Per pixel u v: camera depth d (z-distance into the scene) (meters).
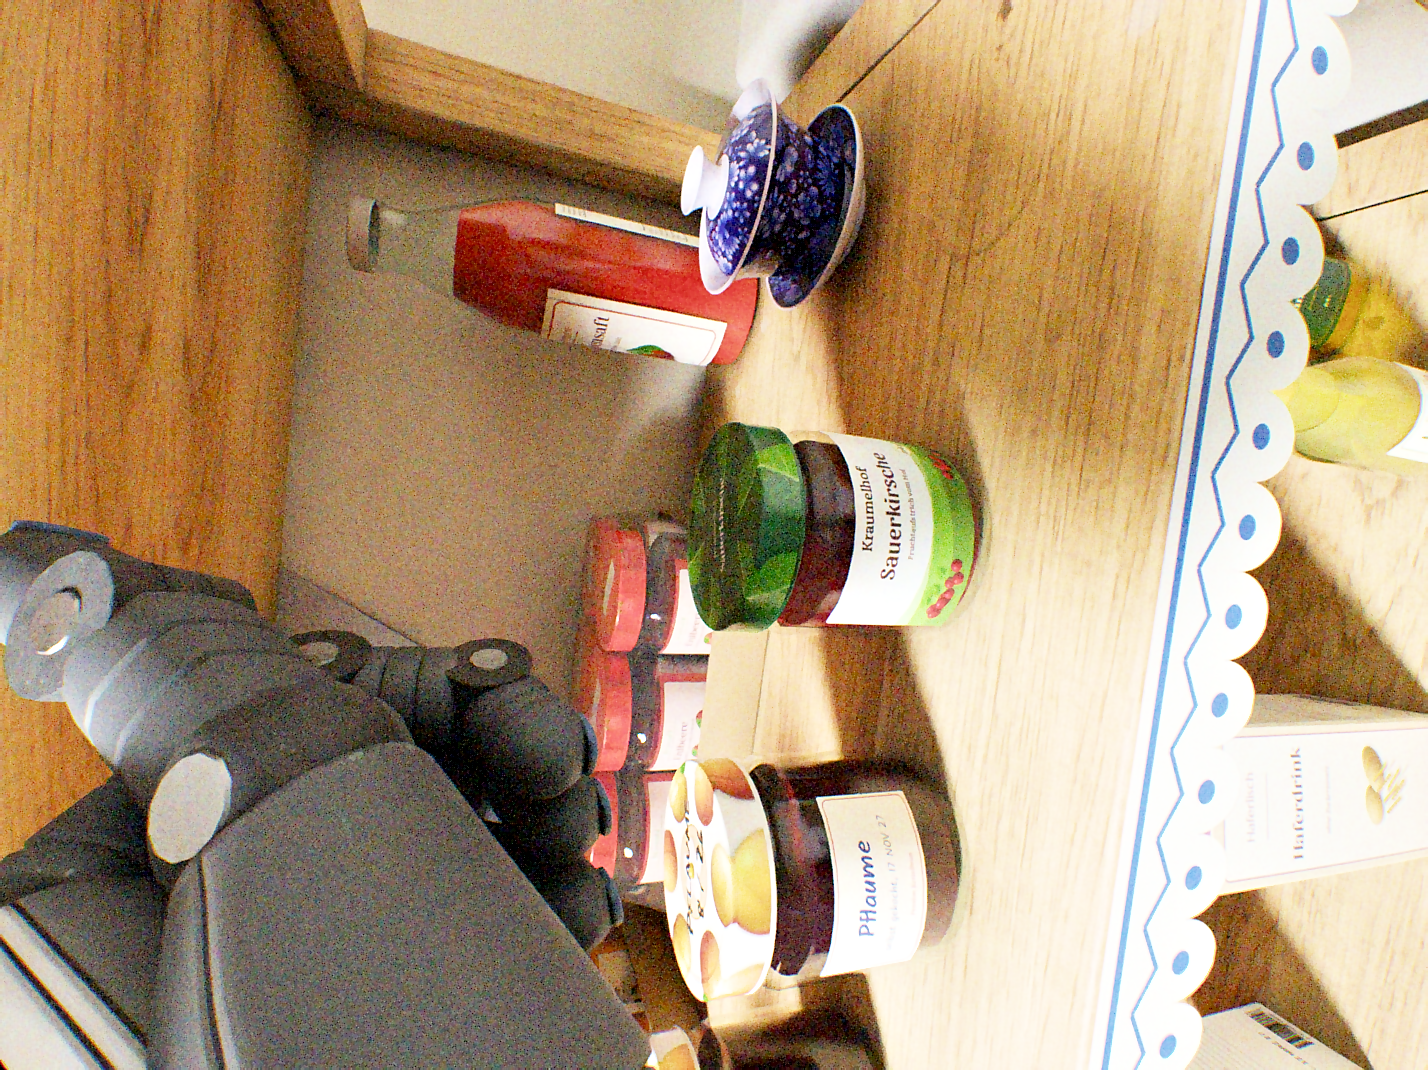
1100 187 0.192
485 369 0.493
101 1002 0.068
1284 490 0.433
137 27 0.230
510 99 0.437
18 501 0.194
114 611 0.098
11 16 0.168
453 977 0.065
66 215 0.203
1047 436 0.203
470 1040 0.062
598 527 0.436
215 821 0.076
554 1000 0.069
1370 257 0.401
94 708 0.091
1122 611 0.174
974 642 0.225
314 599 0.462
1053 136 0.211
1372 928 0.373
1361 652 0.389
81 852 0.089
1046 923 0.188
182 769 0.080
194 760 0.080
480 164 0.479
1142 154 0.180
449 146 0.462
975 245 0.242
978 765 0.218
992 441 0.226
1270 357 0.174
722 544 0.219
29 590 0.105
